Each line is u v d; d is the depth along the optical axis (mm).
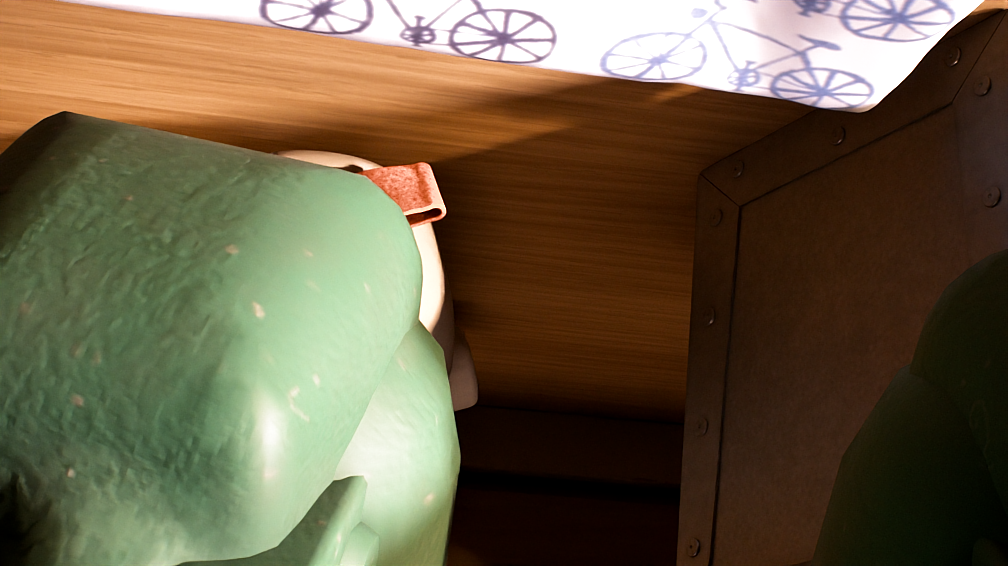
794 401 337
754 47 303
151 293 51
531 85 351
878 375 318
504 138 374
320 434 53
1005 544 56
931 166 322
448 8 290
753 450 343
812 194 350
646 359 511
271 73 350
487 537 551
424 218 344
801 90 313
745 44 302
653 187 396
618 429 567
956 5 279
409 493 57
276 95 359
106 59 347
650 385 535
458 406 462
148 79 354
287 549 52
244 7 288
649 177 391
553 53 302
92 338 50
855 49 298
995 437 57
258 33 335
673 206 406
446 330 378
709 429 356
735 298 363
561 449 560
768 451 339
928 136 325
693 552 348
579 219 415
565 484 570
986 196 305
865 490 61
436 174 393
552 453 559
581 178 393
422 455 58
